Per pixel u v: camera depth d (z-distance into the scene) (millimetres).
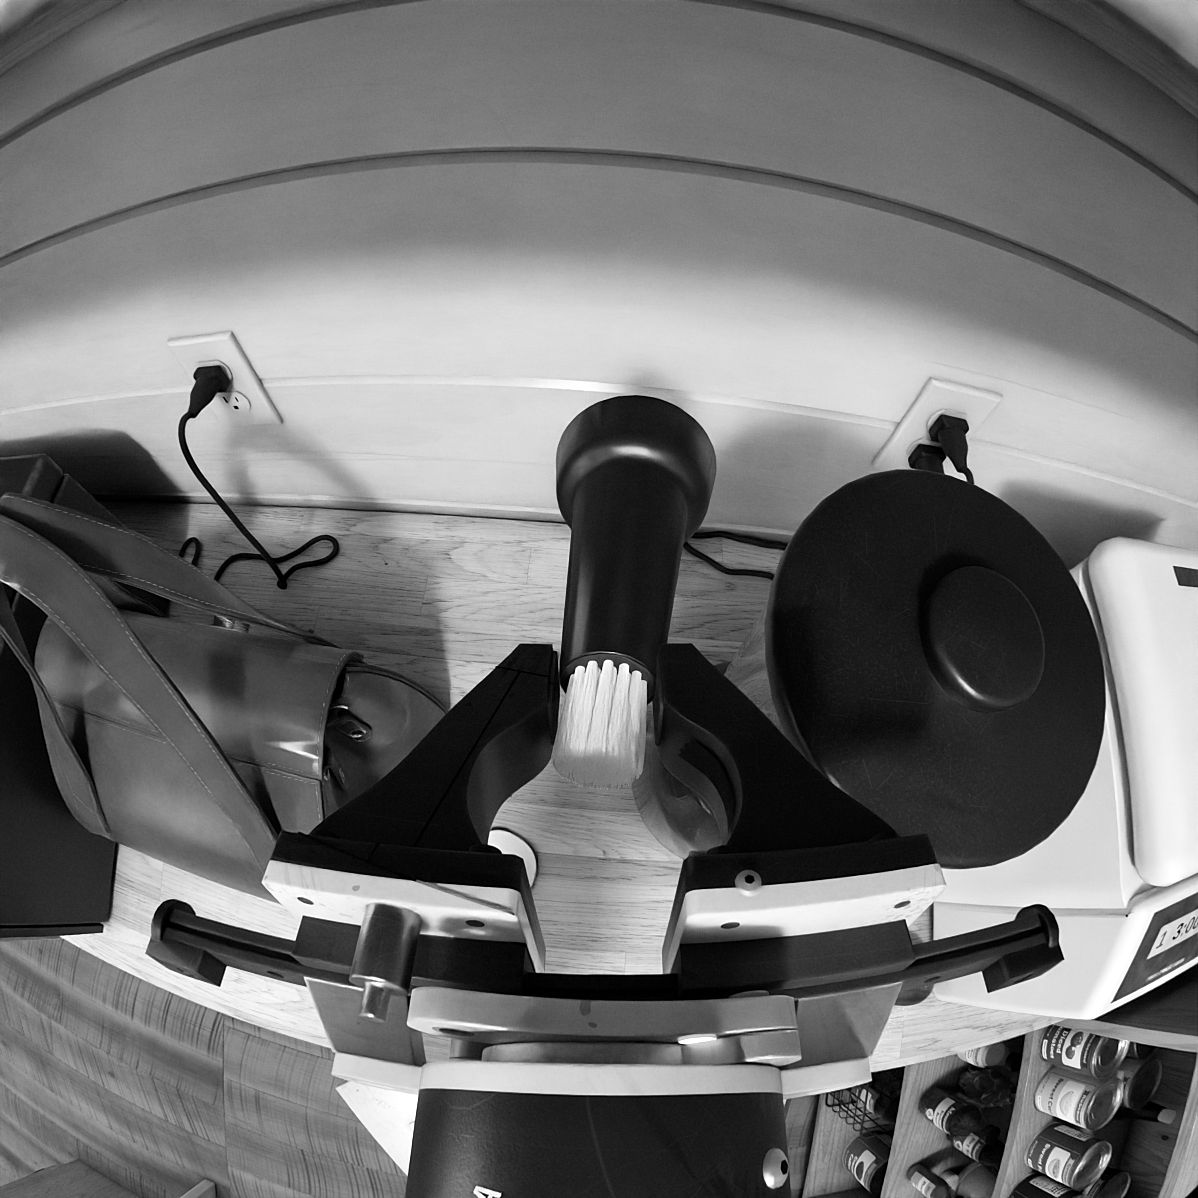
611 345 386
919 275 294
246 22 164
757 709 122
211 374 389
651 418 186
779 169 250
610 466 182
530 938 88
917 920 447
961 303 304
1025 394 362
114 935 403
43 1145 697
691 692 128
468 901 77
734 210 278
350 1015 75
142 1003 1032
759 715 121
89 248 275
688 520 195
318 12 170
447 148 252
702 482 189
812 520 190
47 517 198
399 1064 67
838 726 161
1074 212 218
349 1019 75
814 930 81
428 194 279
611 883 466
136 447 510
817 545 185
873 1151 809
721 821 121
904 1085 699
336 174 261
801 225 280
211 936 83
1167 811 211
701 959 80
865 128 216
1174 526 467
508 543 596
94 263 288
